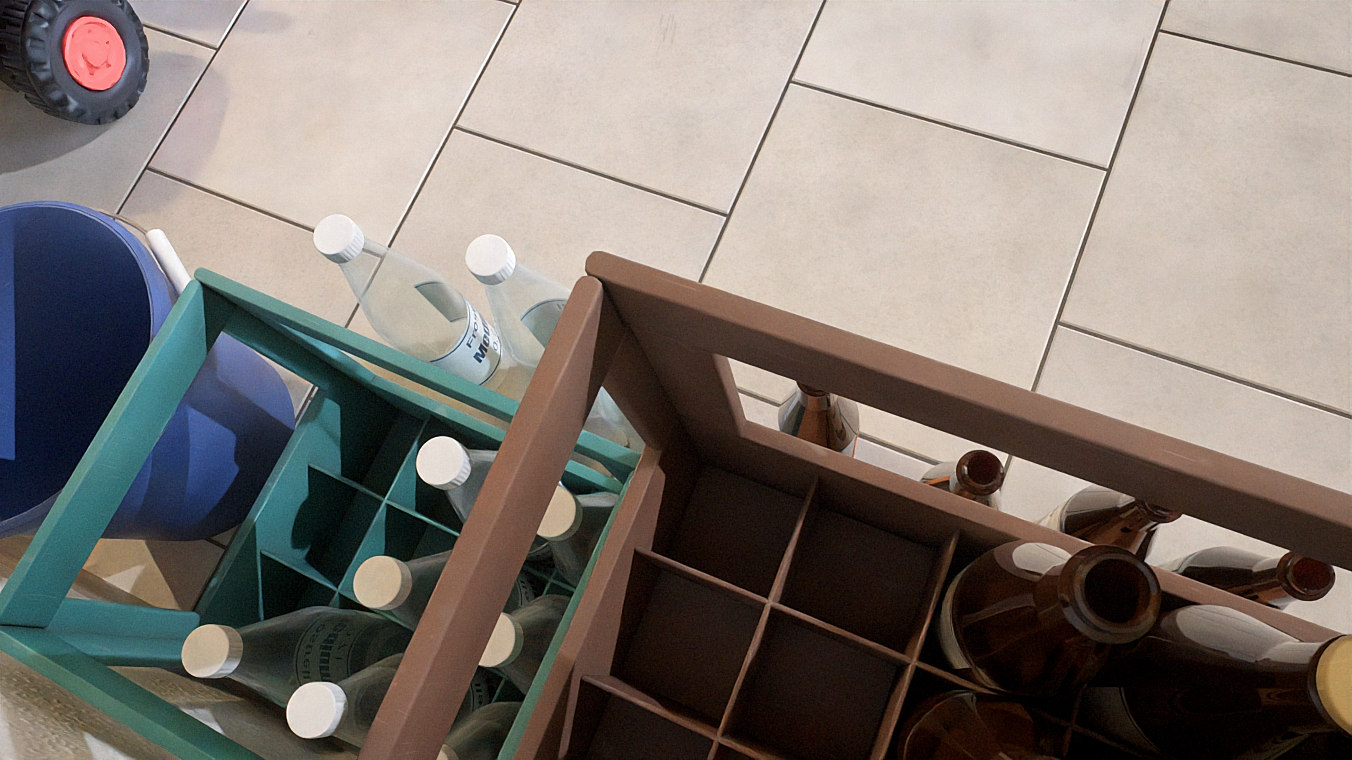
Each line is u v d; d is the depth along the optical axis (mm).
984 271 907
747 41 1028
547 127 1033
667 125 1011
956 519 448
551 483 335
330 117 1082
